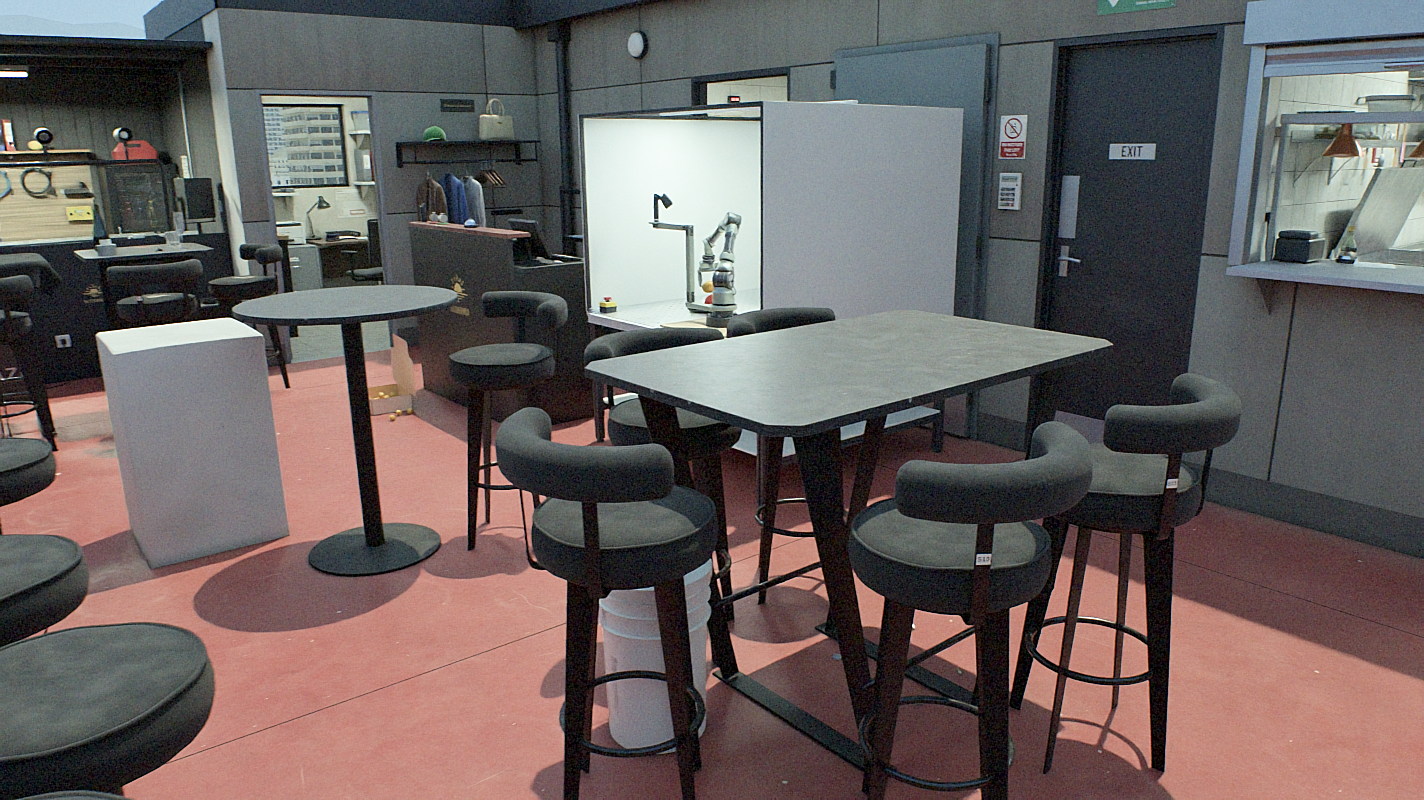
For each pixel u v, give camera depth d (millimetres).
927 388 2121
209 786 2353
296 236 9276
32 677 1397
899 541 1866
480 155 7931
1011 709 2658
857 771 2402
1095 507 2166
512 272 5172
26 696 1344
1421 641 2962
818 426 1876
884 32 5162
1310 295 3734
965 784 1921
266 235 6982
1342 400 3706
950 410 5186
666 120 5116
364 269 9288
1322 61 3491
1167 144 4151
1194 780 2334
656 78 6810
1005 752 1915
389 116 7387
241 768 2425
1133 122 4254
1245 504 4074
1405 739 2466
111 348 3474
